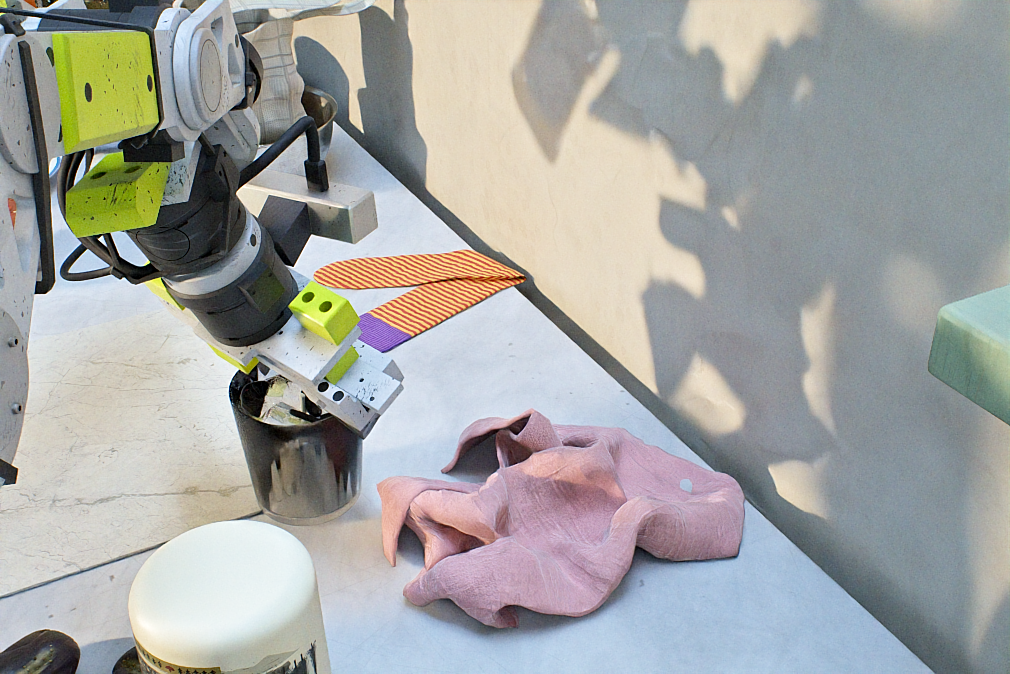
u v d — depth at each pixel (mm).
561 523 747
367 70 1278
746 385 779
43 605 703
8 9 461
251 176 645
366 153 1276
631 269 875
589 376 900
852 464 700
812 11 630
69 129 395
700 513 722
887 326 642
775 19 658
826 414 710
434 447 827
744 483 813
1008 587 613
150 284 687
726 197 744
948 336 338
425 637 675
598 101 855
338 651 668
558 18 875
